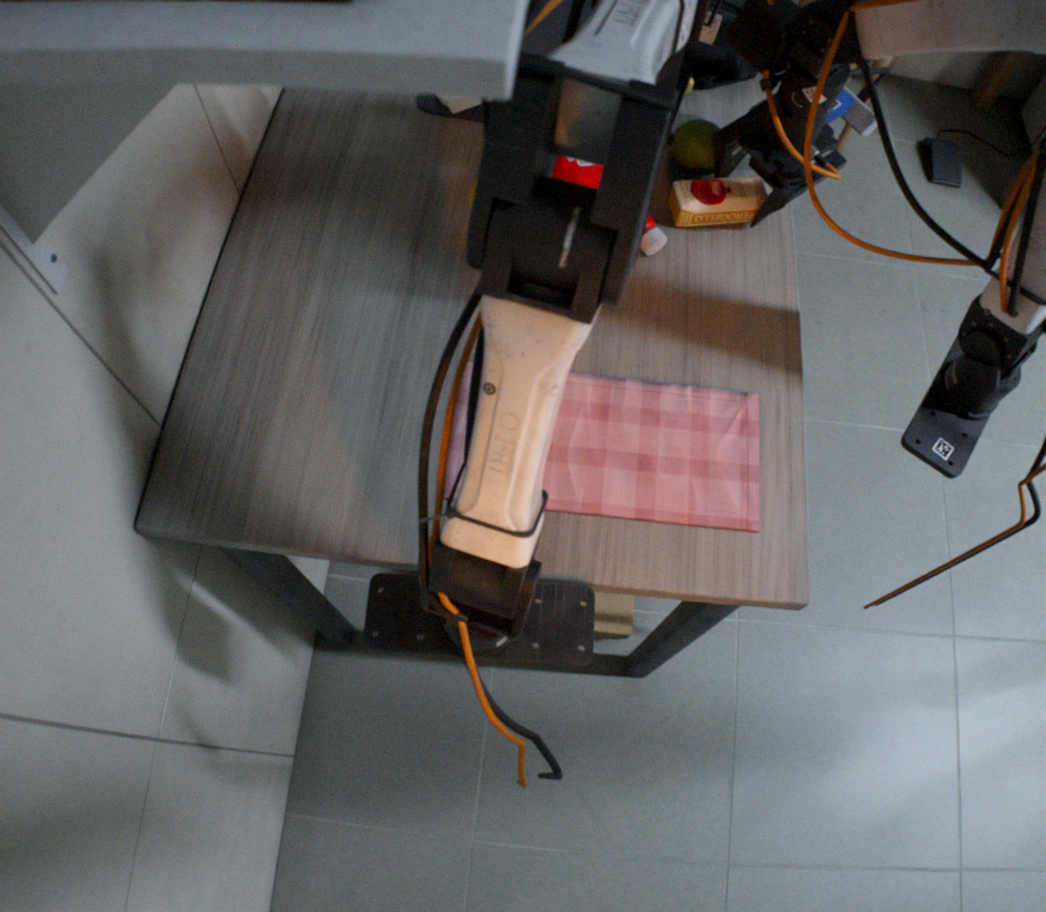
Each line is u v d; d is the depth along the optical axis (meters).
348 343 0.798
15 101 0.386
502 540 0.538
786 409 0.783
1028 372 1.723
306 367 0.786
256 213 0.863
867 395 1.682
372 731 1.380
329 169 0.891
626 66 0.398
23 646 0.553
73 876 0.629
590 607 0.688
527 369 0.464
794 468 0.758
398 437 0.759
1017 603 1.502
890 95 2.075
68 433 0.597
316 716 1.387
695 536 0.728
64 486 0.598
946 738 1.394
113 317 0.646
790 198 0.778
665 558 0.719
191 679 0.887
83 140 0.414
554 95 0.391
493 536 0.538
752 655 1.454
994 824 1.329
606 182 0.396
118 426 0.676
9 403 0.516
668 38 0.479
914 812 1.340
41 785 0.581
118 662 0.708
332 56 0.249
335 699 1.400
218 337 0.798
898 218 1.889
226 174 0.833
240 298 0.817
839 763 1.375
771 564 0.719
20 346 0.521
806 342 1.730
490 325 0.455
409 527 0.723
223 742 1.003
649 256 0.852
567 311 0.435
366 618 0.678
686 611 0.949
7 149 0.423
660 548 0.722
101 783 0.681
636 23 0.430
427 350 0.797
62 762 0.613
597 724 1.398
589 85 0.375
